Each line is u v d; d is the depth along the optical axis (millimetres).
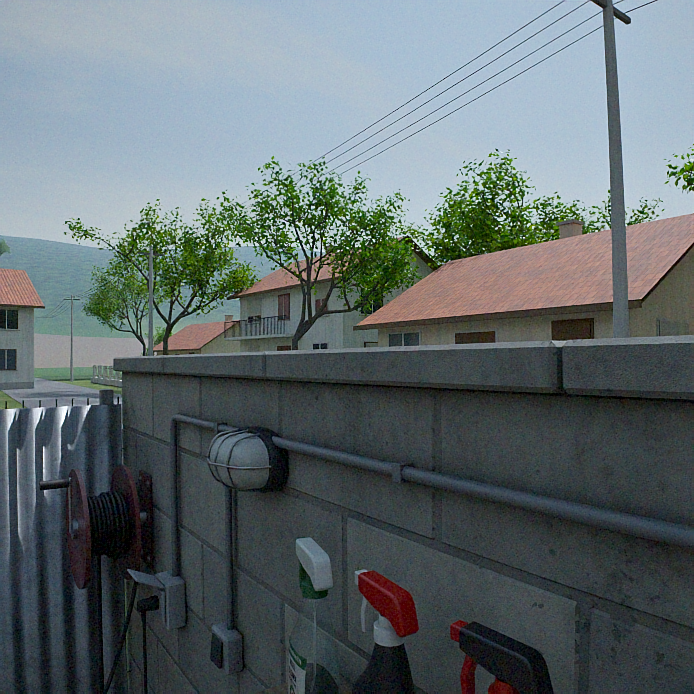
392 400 761
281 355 961
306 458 944
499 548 610
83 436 1824
